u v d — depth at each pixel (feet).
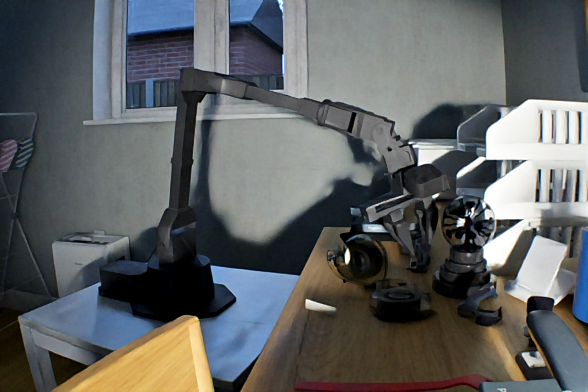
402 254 2.802
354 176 6.284
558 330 1.197
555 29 3.802
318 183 6.378
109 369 1.048
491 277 2.110
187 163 2.861
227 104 7.090
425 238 2.549
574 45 3.397
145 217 6.887
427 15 5.846
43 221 7.255
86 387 0.961
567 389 0.972
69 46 6.783
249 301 3.017
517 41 5.081
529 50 4.662
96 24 6.732
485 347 1.538
